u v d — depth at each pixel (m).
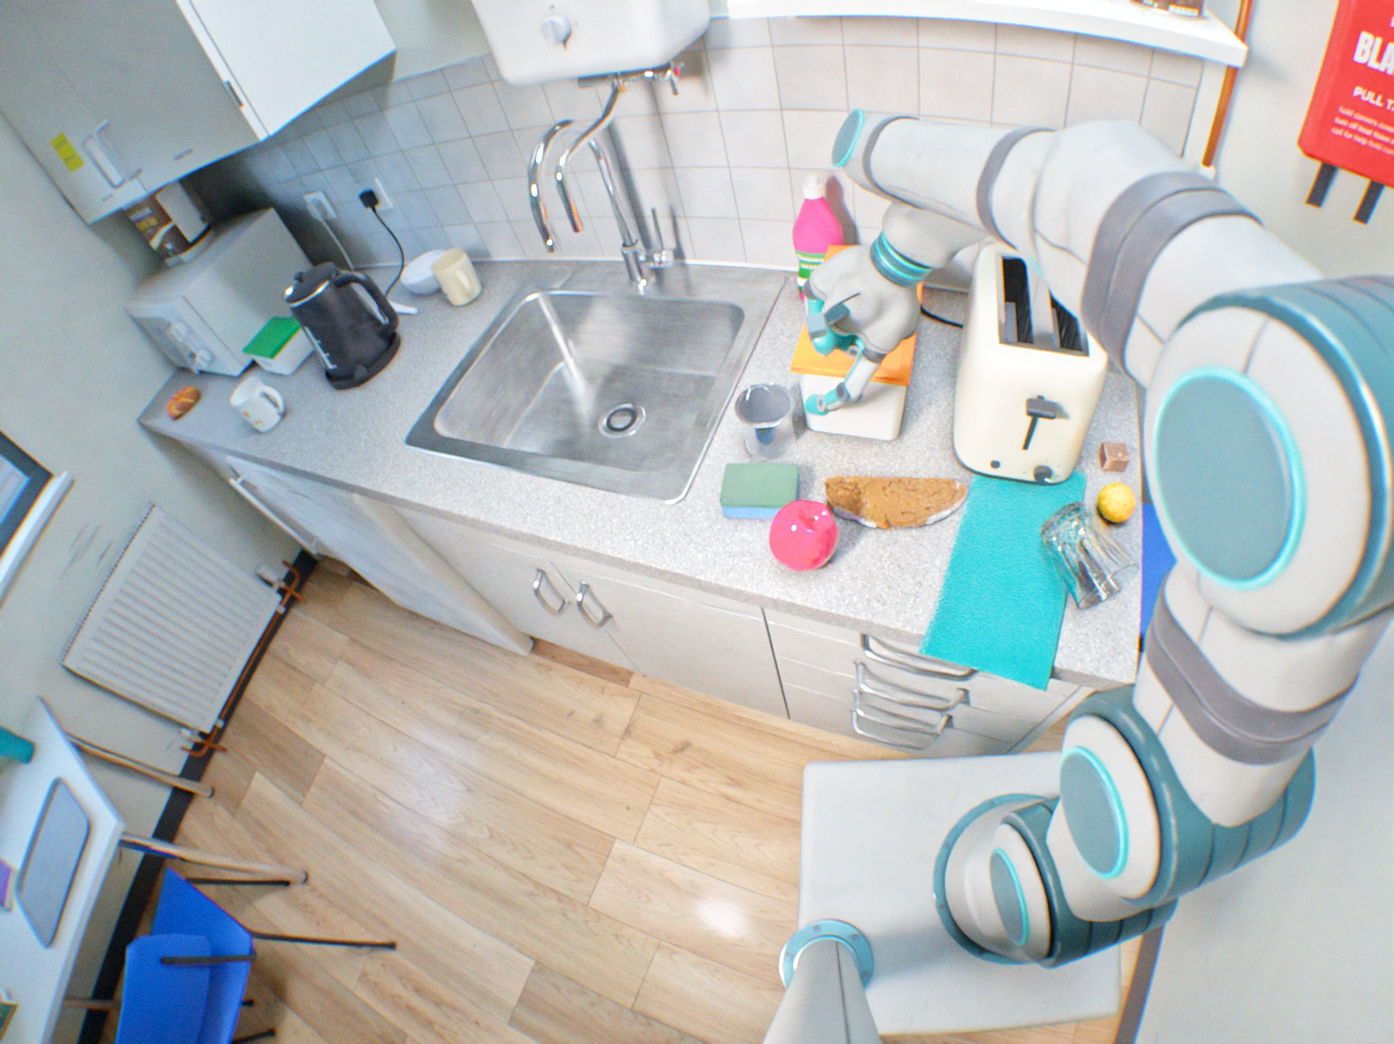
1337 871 0.542
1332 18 0.341
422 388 1.087
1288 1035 0.477
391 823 1.577
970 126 0.292
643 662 1.412
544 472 0.900
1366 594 0.100
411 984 1.318
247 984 1.347
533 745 1.633
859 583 0.713
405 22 0.818
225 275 1.188
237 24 0.598
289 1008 1.300
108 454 1.342
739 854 1.384
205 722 1.689
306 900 1.481
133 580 1.407
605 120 0.739
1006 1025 0.438
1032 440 0.661
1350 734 0.619
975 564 0.689
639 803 1.497
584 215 1.099
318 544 1.863
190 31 0.547
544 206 0.800
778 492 0.764
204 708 1.687
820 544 0.675
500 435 1.185
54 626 1.240
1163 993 0.860
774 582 0.737
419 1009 1.278
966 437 0.717
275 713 1.850
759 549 0.765
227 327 1.236
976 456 0.722
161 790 1.609
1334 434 0.098
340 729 1.771
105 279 1.204
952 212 0.306
